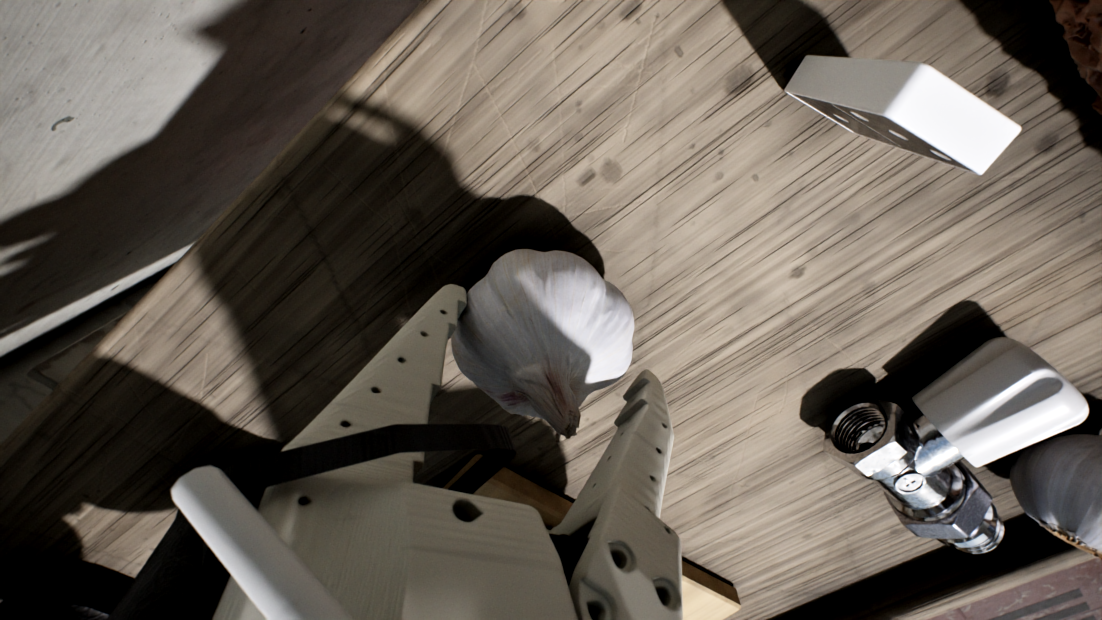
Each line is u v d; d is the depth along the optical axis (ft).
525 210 0.482
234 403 0.588
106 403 0.582
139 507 0.670
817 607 0.843
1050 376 0.492
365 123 0.438
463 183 0.467
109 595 0.714
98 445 0.614
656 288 0.529
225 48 0.750
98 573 0.724
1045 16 0.414
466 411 0.604
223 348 0.549
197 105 0.834
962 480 0.585
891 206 0.491
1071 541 0.587
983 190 0.486
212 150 1.054
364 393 0.303
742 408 0.616
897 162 0.470
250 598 0.198
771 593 0.818
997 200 0.492
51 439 0.606
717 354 0.574
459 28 0.404
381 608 0.201
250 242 0.489
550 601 0.235
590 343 0.412
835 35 0.415
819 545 0.758
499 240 0.497
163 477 0.644
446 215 0.482
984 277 0.535
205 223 1.511
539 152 0.456
